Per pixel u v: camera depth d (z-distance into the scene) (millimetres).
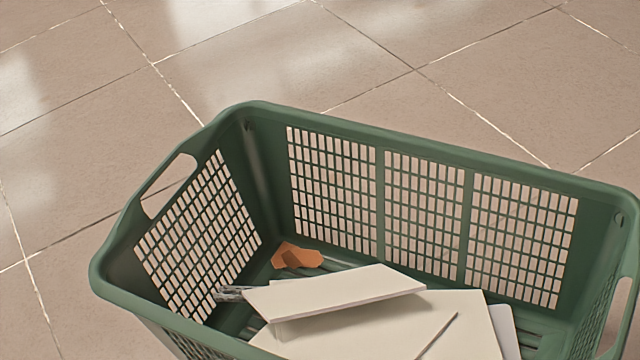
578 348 815
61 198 1278
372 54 1509
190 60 1580
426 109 1349
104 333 1034
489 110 1327
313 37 1588
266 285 1066
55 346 1021
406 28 1576
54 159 1371
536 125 1280
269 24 1656
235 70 1524
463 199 915
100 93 1529
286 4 1721
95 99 1513
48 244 1190
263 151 1043
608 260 843
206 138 966
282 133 1005
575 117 1286
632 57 1414
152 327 858
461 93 1375
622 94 1323
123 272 854
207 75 1523
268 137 1023
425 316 915
